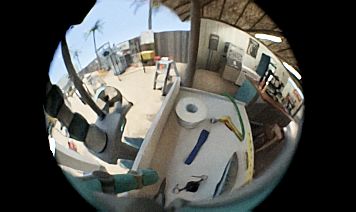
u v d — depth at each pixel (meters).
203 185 0.173
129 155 0.486
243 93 1.117
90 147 0.165
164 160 0.260
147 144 0.209
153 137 0.246
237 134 0.296
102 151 0.230
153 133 0.240
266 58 0.939
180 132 0.347
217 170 0.211
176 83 0.428
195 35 0.844
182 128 0.361
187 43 2.635
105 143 0.261
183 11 1.183
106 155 0.224
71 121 0.091
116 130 0.333
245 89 1.049
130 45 2.905
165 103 0.323
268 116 0.826
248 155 0.214
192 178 0.202
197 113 0.339
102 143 0.239
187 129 0.357
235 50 1.514
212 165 0.231
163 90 1.747
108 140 0.282
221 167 0.216
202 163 0.244
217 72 2.937
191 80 1.558
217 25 1.386
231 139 0.300
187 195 0.147
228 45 1.559
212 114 0.413
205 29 1.700
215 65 2.736
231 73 2.067
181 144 0.308
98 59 4.177
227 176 0.150
